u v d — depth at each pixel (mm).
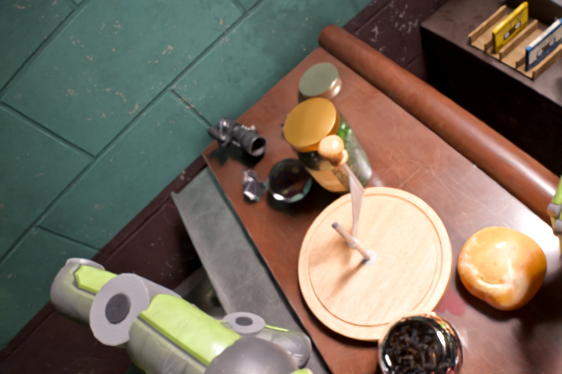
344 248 550
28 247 776
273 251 632
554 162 842
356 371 496
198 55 694
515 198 489
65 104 628
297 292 582
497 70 772
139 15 595
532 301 433
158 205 886
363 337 487
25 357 996
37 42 543
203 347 75
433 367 367
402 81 620
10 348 943
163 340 77
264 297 634
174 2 609
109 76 637
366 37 858
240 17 684
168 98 721
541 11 733
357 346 508
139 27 608
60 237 803
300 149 503
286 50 780
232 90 781
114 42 604
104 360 1196
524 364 412
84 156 711
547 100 697
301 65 784
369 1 795
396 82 626
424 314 408
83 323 90
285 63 800
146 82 678
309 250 578
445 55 924
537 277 408
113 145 727
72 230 807
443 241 489
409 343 388
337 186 574
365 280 516
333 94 700
